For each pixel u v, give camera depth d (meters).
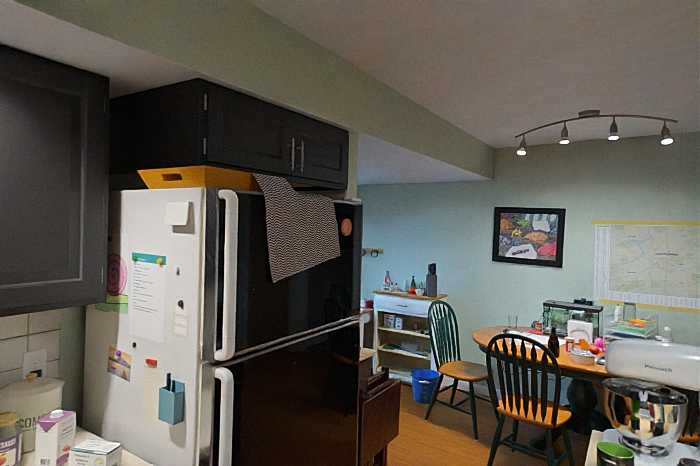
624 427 1.405
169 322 1.385
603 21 1.677
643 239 3.652
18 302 1.270
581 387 3.314
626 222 3.714
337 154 2.102
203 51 1.418
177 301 1.364
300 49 1.820
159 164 1.570
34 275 1.304
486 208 4.347
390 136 2.502
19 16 1.071
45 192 1.319
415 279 4.764
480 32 1.774
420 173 3.912
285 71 1.746
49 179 1.327
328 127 2.065
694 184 3.481
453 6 1.572
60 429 1.324
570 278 3.940
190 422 1.324
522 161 4.166
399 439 3.400
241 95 1.609
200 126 1.461
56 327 1.647
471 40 1.850
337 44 1.915
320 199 1.679
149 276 1.444
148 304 1.446
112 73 1.449
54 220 1.340
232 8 1.515
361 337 4.593
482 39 1.839
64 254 1.365
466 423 3.709
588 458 1.430
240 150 1.585
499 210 4.244
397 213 4.888
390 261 4.933
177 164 1.514
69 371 1.692
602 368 2.885
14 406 1.386
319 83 1.933
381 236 4.999
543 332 3.750
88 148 1.414
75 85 1.380
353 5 1.578
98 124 1.438
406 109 2.666
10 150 1.247
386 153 2.873
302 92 1.837
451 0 1.532
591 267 3.852
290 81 1.772
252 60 1.596
